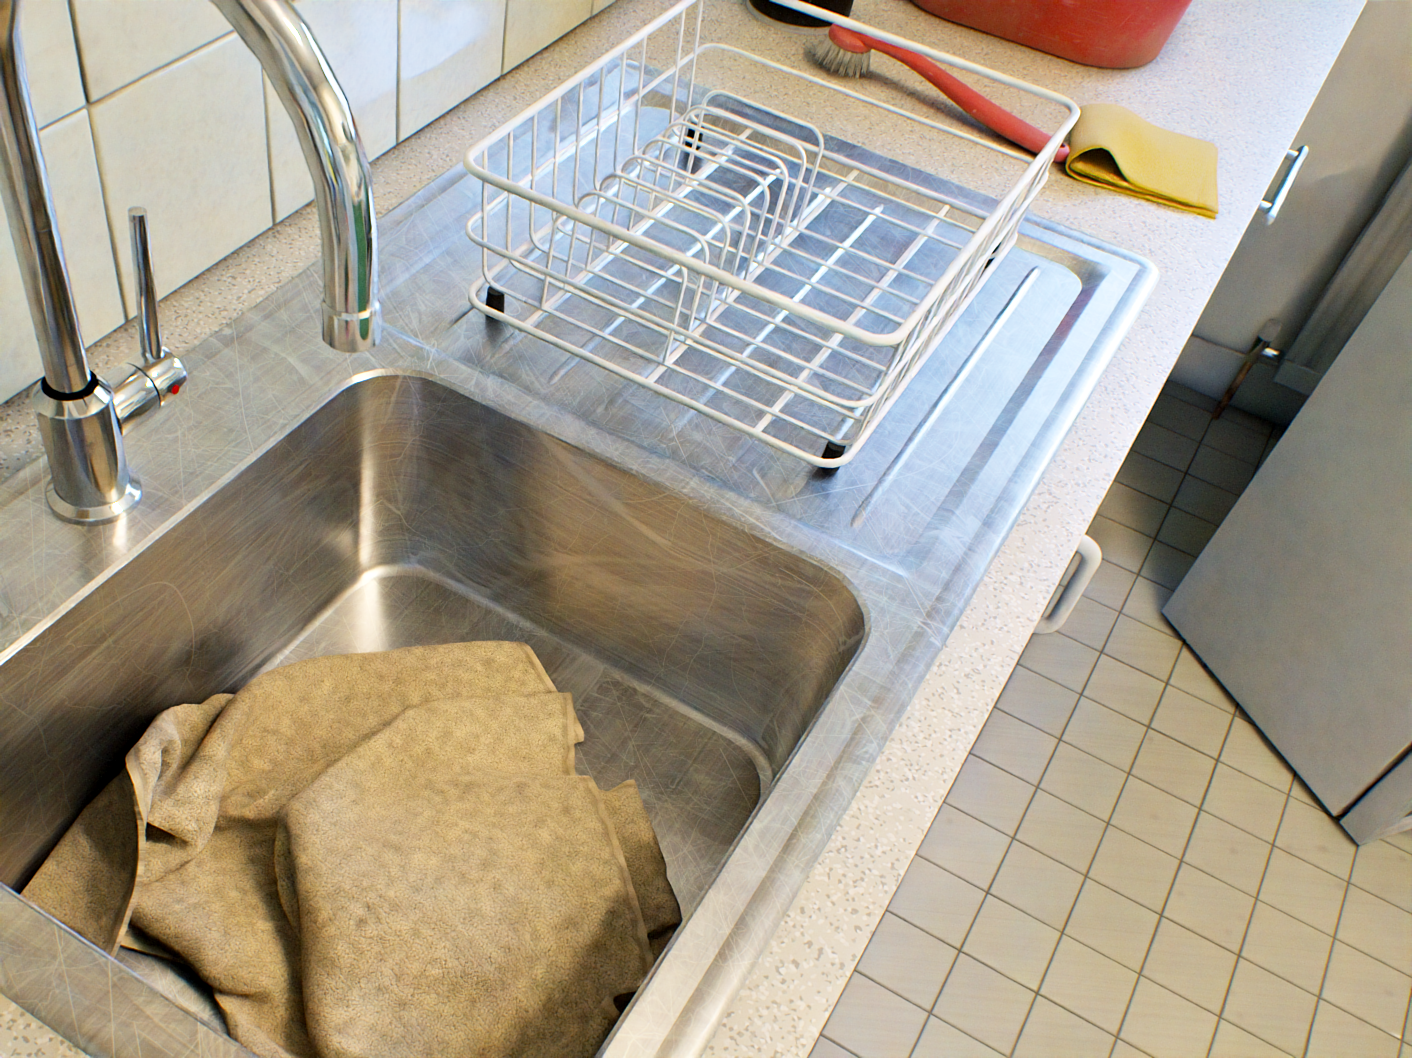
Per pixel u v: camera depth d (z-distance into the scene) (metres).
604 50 1.194
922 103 1.189
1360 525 1.713
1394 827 1.813
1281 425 2.435
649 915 0.808
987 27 1.285
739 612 0.859
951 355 0.958
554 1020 0.757
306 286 0.923
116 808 0.792
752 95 1.168
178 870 0.800
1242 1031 1.640
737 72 1.192
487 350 0.909
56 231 0.639
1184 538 2.214
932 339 0.899
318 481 0.886
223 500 0.803
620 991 0.708
